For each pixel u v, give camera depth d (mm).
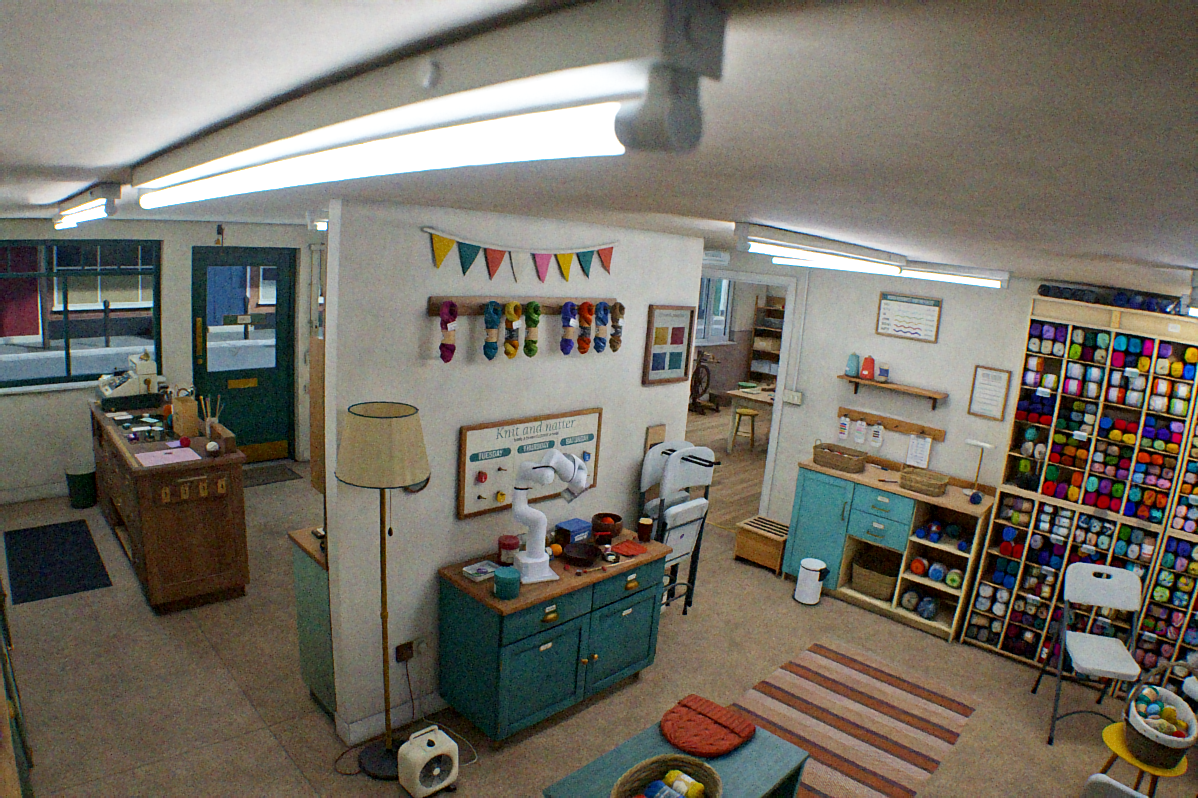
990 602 4009
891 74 481
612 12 389
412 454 2484
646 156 1053
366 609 2861
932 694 3532
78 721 2717
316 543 3007
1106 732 2540
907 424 4638
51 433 5108
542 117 468
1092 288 3692
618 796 1472
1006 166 747
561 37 421
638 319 3704
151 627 3596
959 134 634
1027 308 3996
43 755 2454
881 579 4477
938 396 4321
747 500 6721
